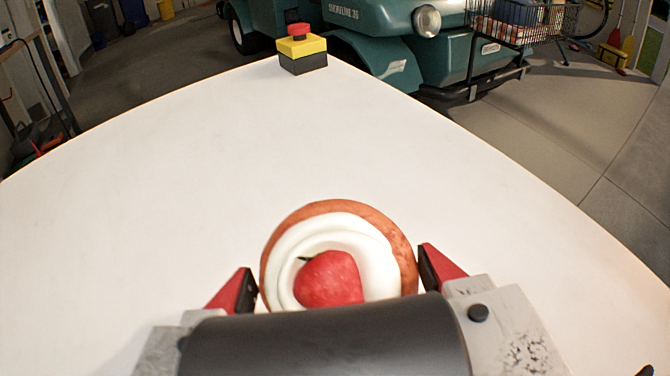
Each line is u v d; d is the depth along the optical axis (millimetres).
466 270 250
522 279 237
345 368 54
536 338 67
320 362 55
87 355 203
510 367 62
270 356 57
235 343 61
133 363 202
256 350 59
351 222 132
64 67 3285
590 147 1459
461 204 303
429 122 409
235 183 347
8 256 280
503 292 83
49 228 314
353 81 510
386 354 55
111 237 299
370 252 123
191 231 301
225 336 63
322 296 112
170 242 292
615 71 2337
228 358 58
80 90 2771
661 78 2148
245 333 63
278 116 444
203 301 245
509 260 252
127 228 308
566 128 1597
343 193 325
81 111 2312
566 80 2088
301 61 528
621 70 2244
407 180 333
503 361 64
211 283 257
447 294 101
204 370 56
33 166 430
